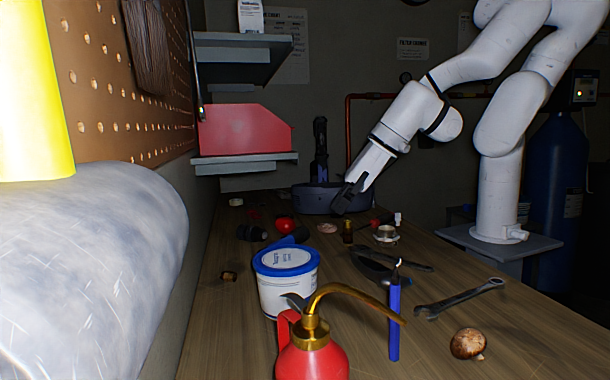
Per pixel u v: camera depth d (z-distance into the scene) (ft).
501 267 2.598
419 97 1.932
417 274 2.137
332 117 5.978
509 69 6.826
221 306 1.829
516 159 2.514
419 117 1.977
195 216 2.346
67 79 0.503
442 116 1.991
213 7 5.145
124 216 0.243
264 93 5.584
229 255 2.558
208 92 4.581
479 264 2.251
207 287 2.053
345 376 1.014
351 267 2.277
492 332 1.526
